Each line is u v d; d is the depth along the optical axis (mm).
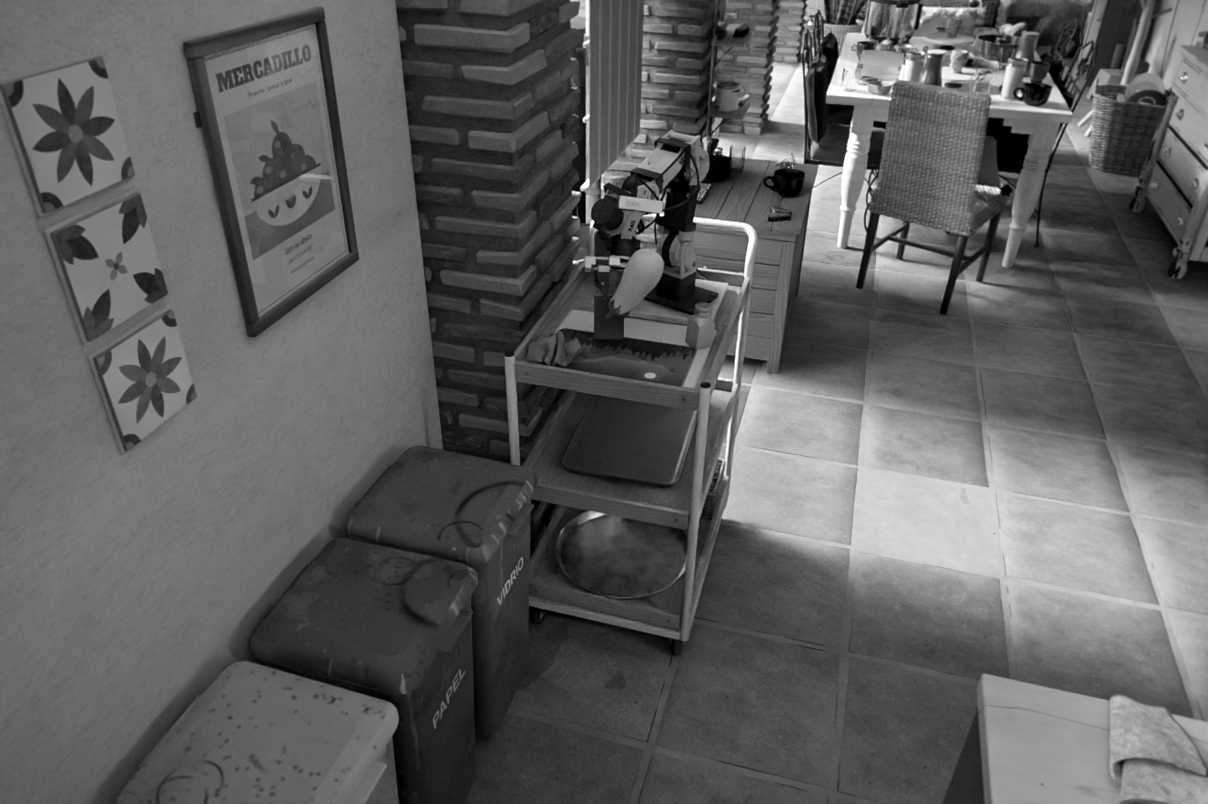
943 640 2327
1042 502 2813
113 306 1174
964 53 4154
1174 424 3194
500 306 2063
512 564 1920
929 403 3301
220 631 1532
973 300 4037
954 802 1153
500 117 1826
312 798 1259
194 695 1491
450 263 2060
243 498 1535
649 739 2068
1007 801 959
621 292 1838
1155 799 936
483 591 1784
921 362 3557
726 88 3874
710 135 4081
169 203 1257
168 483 1348
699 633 2342
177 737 1344
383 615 1555
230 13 1312
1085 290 4138
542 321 2045
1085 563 2577
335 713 1381
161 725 1421
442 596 1597
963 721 2114
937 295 4078
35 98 1013
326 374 1729
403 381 2053
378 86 1742
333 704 1395
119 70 1135
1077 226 4821
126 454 1255
